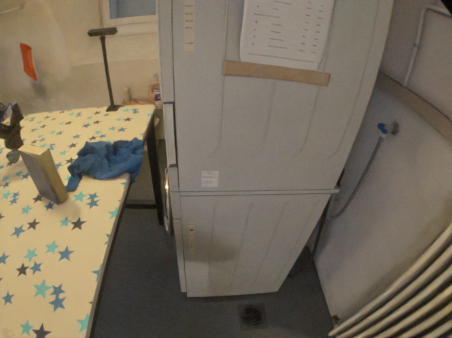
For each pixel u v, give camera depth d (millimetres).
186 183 749
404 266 731
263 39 462
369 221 987
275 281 1255
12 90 2224
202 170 718
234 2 415
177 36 463
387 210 863
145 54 2089
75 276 497
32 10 1497
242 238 956
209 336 1184
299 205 842
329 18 423
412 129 695
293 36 456
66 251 544
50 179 601
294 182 765
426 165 639
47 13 1575
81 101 2361
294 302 1324
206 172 723
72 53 2020
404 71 680
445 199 551
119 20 2157
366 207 1013
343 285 1161
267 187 775
